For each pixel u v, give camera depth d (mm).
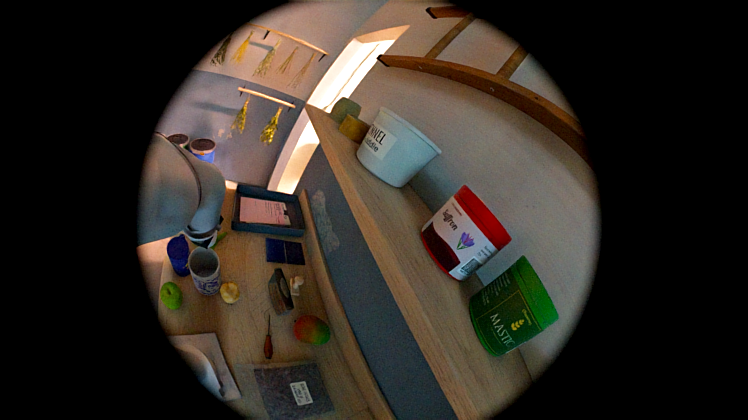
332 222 673
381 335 425
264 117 1460
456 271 196
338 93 1607
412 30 494
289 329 462
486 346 133
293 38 872
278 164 1787
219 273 364
